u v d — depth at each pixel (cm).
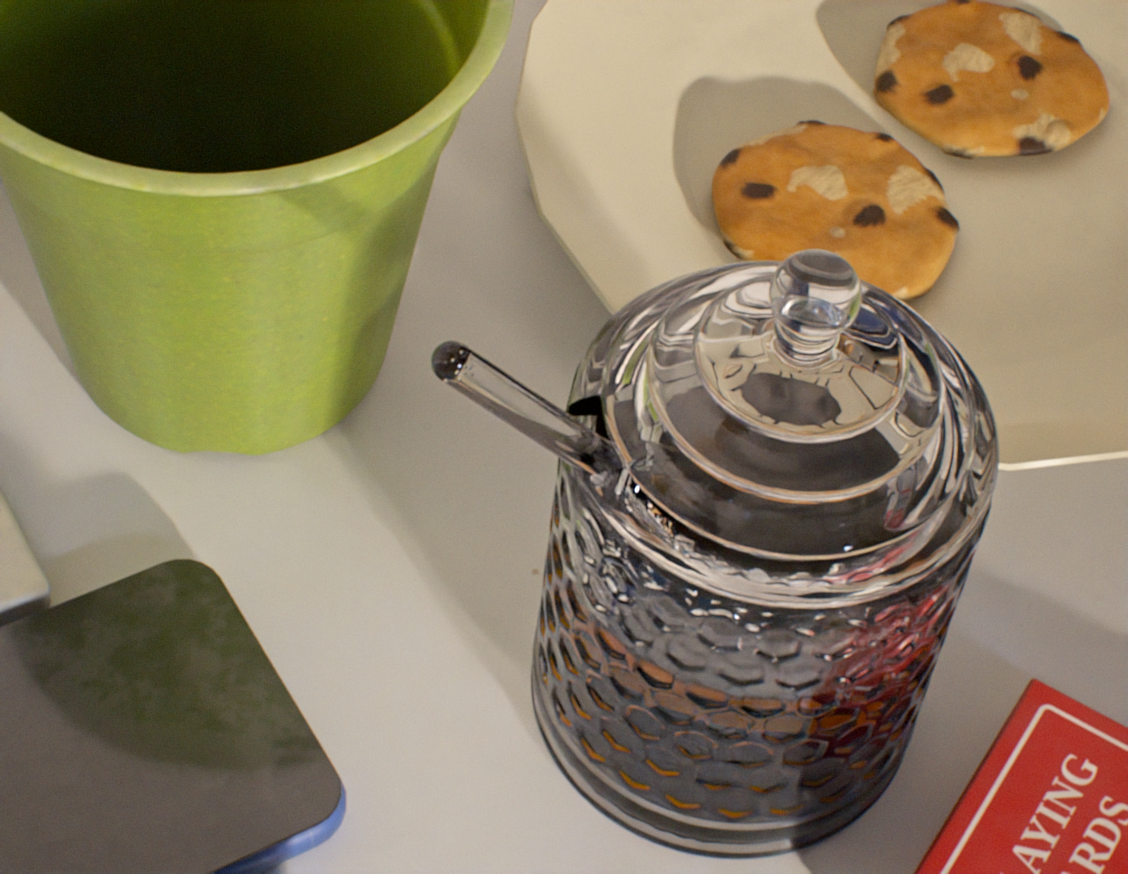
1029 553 55.6
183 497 54.7
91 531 53.9
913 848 50.7
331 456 55.7
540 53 61.6
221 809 49.0
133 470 55.0
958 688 53.2
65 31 53.7
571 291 59.3
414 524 54.7
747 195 59.7
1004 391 57.3
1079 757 50.1
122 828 48.5
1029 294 59.8
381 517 54.8
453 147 62.0
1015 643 54.0
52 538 53.7
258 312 50.2
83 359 53.9
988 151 61.8
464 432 56.4
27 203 49.2
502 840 50.0
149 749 49.7
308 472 55.4
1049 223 61.3
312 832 49.0
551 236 60.4
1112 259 60.7
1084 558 55.6
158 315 50.2
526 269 59.7
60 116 54.6
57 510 54.2
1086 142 63.2
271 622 52.8
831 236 59.3
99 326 51.6
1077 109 62.9
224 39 55.9
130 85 55.9
